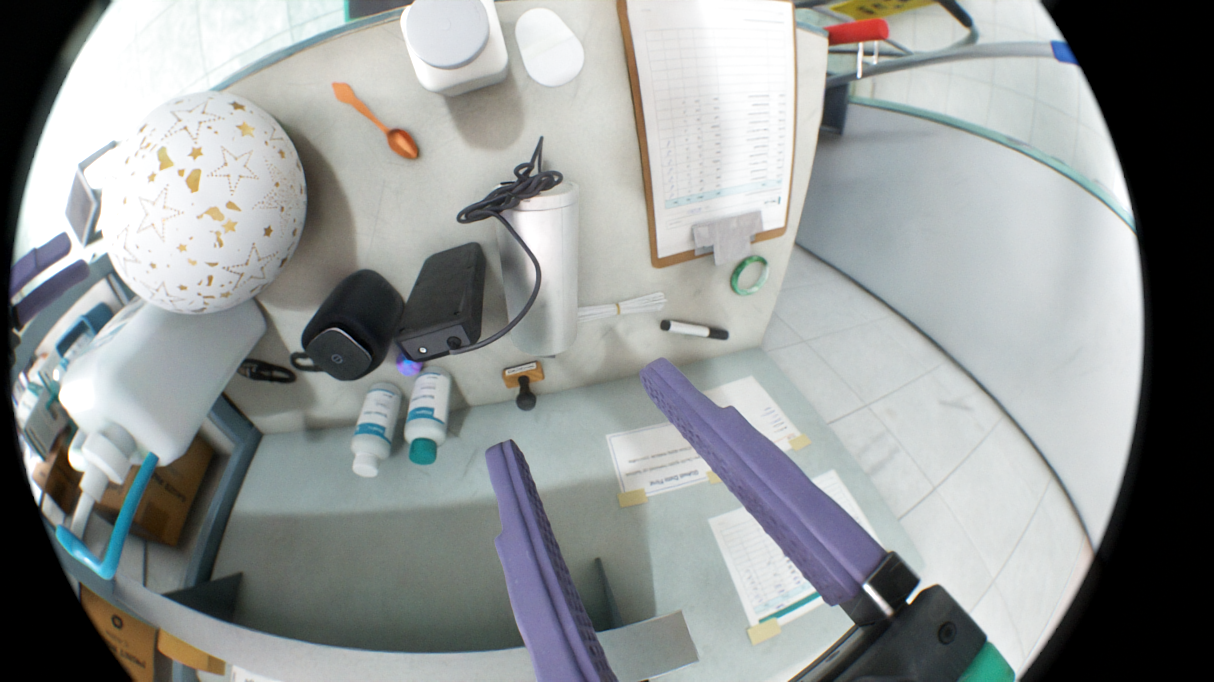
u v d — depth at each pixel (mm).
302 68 202
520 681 133
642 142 321
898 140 517
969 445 337
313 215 291
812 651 200
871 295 721
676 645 145
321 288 342
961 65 506
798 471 72
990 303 383
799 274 825
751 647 222
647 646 147
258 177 166
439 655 142
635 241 397
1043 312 258
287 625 226
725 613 256
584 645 55
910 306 598
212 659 116
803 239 938
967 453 328
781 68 282
